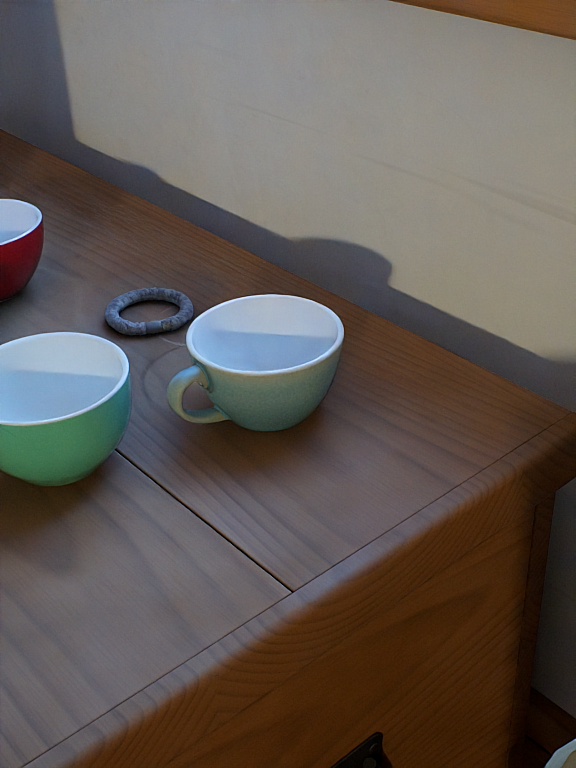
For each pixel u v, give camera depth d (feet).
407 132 2.338
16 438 1.684
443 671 2.051
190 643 1.506
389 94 2.335
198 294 2.412
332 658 1.755
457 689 2.127
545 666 2.707
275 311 2.045
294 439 1.917
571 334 2.196
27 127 3.845
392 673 1.916
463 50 2.123
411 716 2.037
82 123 3.504
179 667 1.469
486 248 2.289
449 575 1.910
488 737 2.333
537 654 2.713
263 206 2.880
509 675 2.273
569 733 2.698
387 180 2.451
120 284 2.471
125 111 3.255
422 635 1.934
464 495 1.762
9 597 1.600
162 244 2.649
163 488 1.817
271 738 1.728
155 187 3.295
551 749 2.708
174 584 1.610
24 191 2.987
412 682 1.983
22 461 1.715
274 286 2.430
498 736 2.369
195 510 1.758
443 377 2.073
